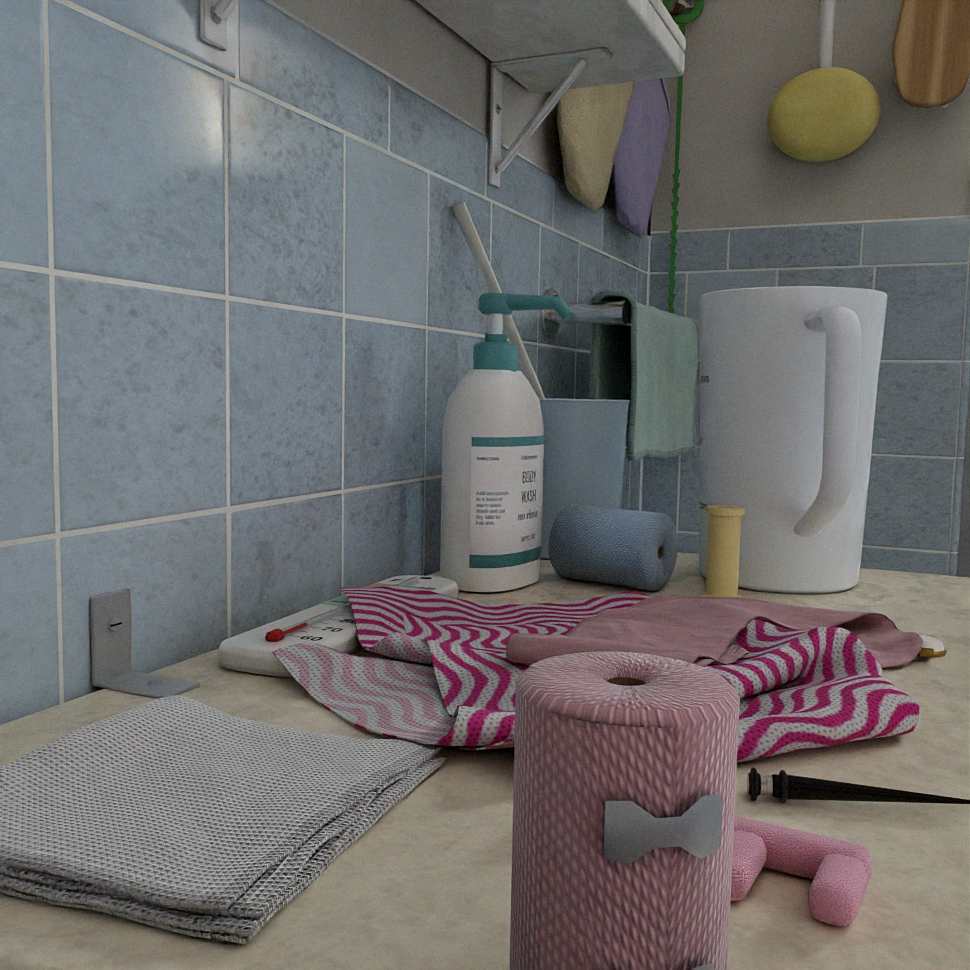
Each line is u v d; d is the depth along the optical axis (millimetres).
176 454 465
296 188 540
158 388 452
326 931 236
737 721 188
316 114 554
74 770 309
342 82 575
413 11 657
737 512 609
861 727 360
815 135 1081
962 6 1022
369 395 624
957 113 1071
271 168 519
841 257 1127
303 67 539
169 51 446
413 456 683
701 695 185
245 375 509
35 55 380
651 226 1222
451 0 643
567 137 869
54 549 402
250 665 443
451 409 634
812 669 430
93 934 233
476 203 754
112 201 420
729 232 1181
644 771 174
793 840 266
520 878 192
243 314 505
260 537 529
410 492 682
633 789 174
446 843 283
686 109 1192
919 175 1091
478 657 432
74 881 245
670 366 1041
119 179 423
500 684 411
